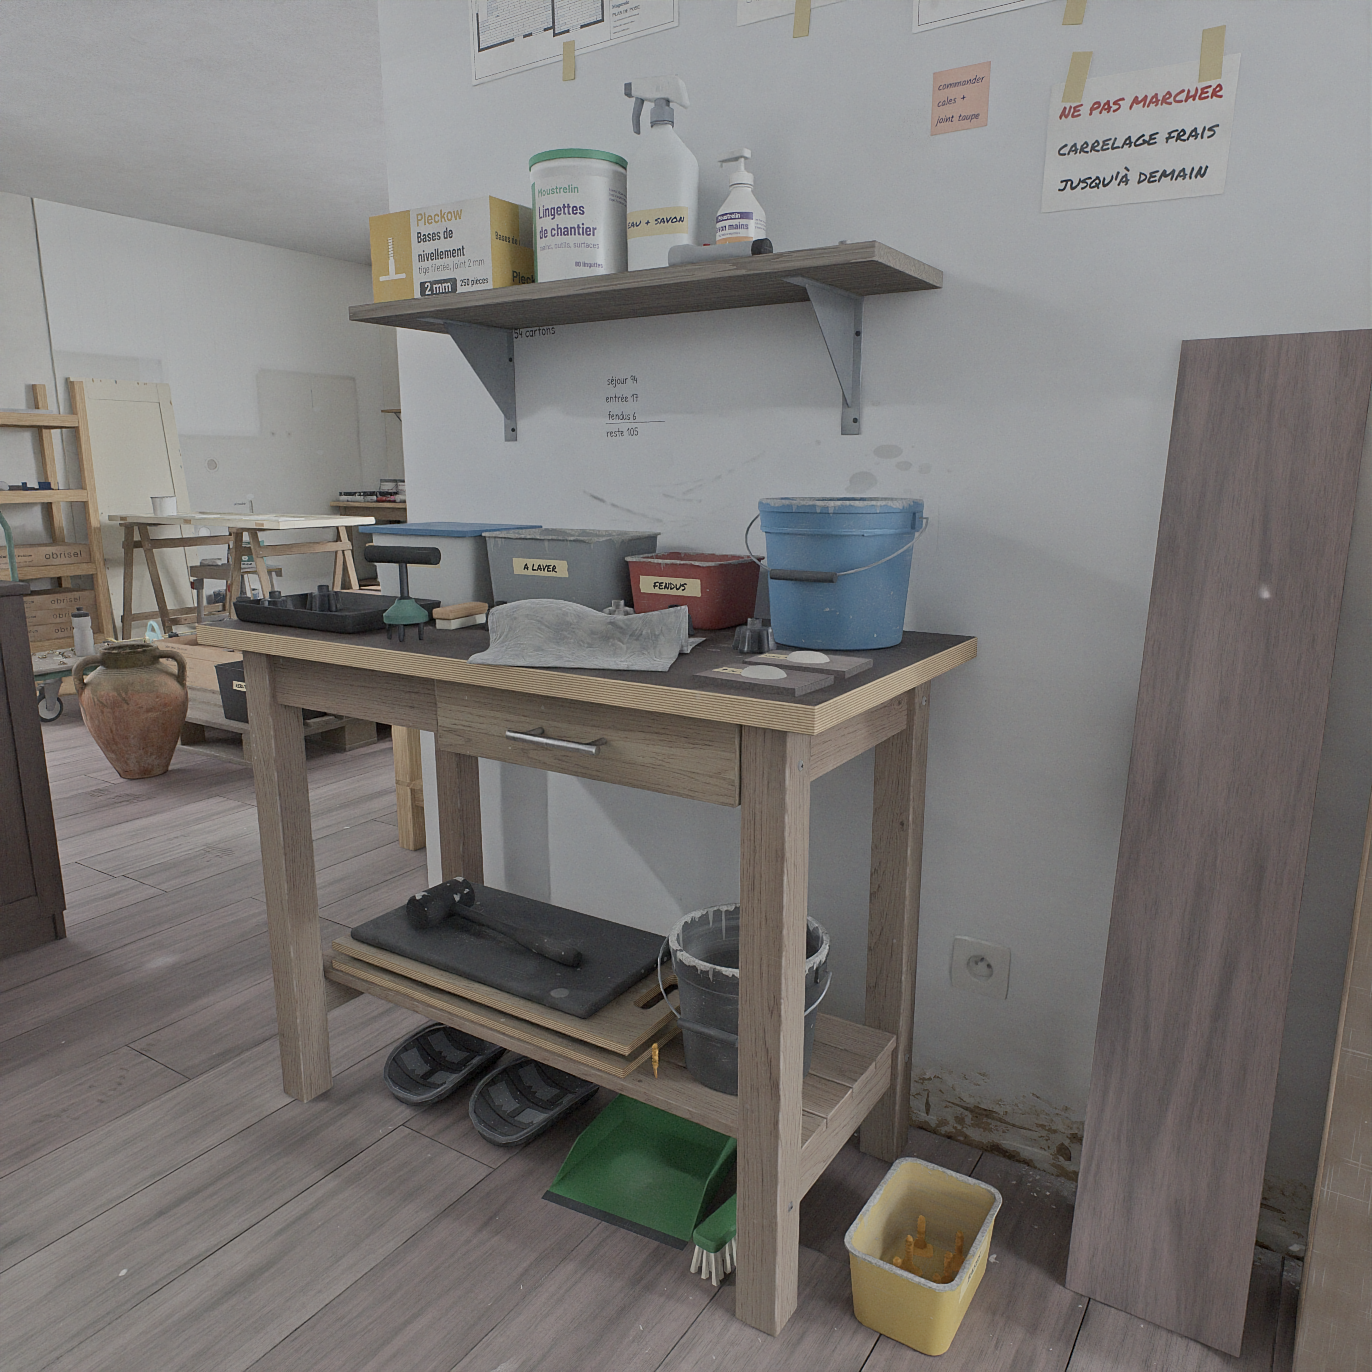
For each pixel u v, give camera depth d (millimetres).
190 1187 1521
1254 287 1214
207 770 3627
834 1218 1456
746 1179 1234
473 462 1923
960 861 1543
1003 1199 1494
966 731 1502
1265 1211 1394
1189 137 1221
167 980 2137
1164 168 1240
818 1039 1508
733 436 1620
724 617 1511
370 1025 1963
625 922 1924
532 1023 1524
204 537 6241
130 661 3432
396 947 1657
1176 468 1260
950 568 1471
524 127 1727
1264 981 1211
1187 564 1253
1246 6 1170
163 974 2164
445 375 1922
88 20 3469
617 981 1535
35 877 2242
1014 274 1354
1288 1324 1275
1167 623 1265
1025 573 1416
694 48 1539
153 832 3008
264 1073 1808
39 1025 1965
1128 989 1289
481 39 1740
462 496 1953
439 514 1994
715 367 1615
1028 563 1411
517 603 1311
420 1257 1385
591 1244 1408
